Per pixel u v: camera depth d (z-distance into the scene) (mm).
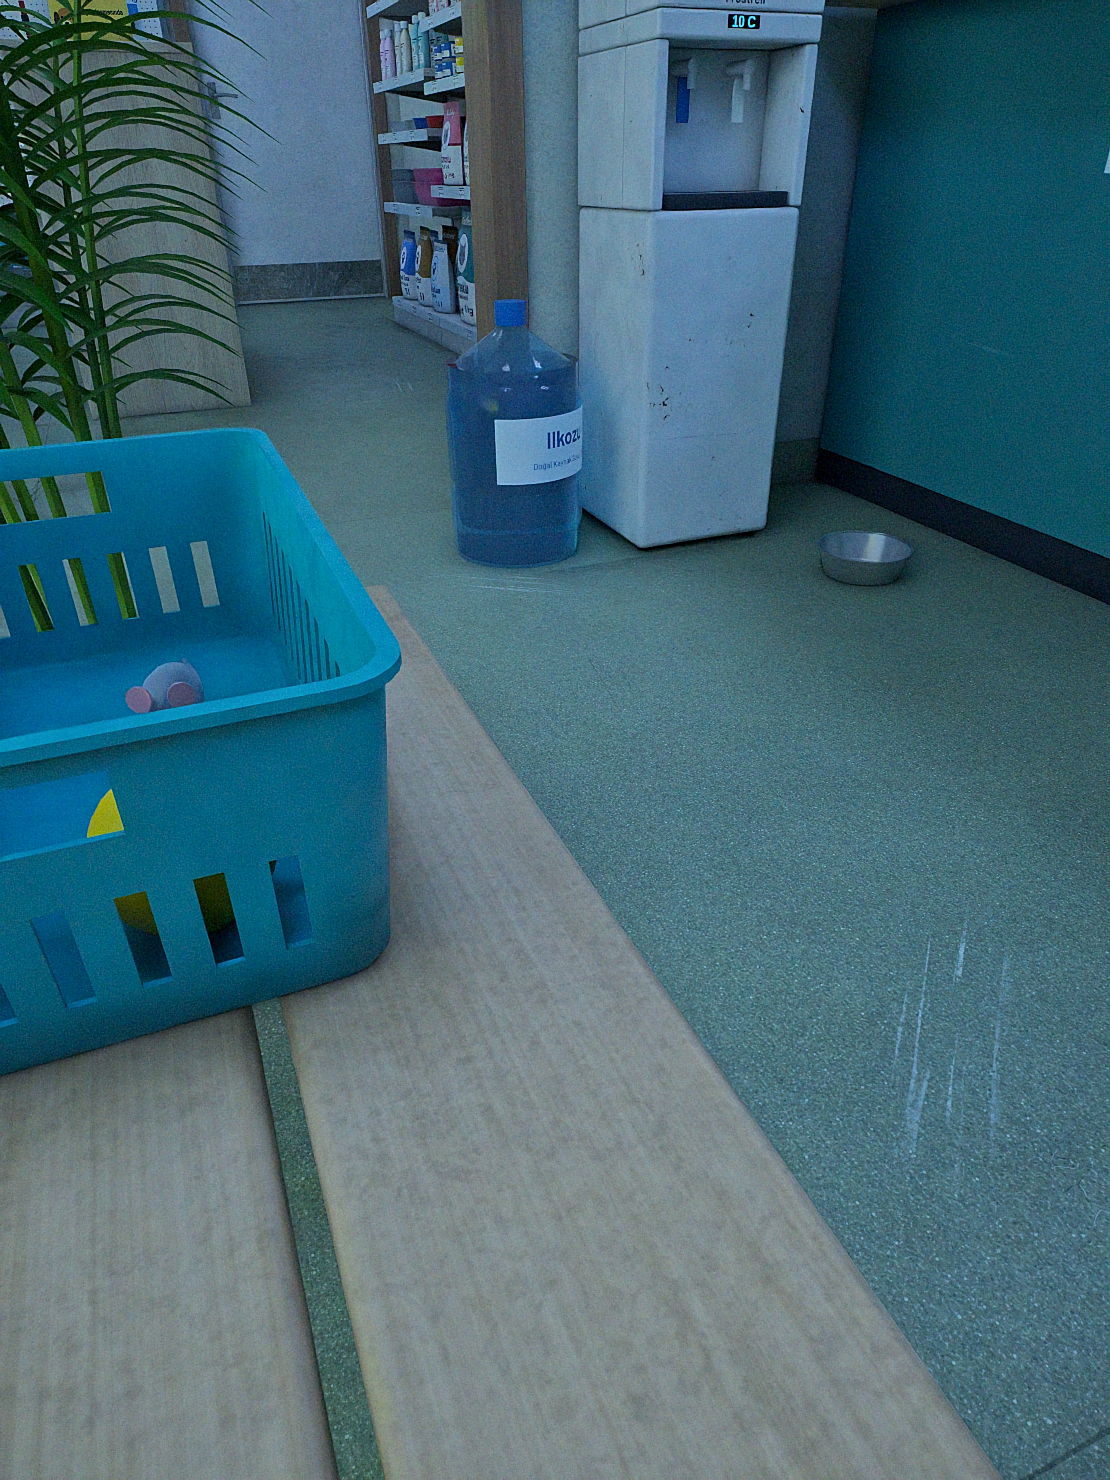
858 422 2220
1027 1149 777
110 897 274
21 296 593
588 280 1909
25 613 518
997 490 1888
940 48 1799
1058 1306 671
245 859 285
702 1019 899
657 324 1734
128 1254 248
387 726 481
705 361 1805
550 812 1189
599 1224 254
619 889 1061
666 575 1865
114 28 507
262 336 4568
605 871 1089
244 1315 235
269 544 507
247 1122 282
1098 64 1528
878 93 1961
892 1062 854
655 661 1545
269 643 558
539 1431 213
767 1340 228
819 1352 226
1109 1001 912
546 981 330
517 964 337
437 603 1760
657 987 327
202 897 315
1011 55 1666
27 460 488
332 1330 663
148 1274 244
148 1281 242
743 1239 250
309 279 5653
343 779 283
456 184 3788
